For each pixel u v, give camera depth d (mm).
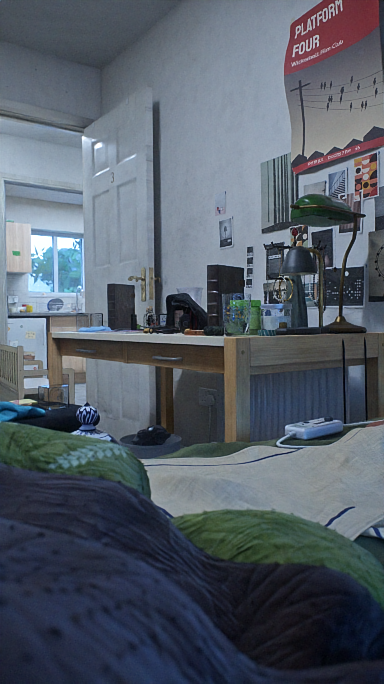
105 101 3382
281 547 323
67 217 7252
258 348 1307
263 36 2228
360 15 1829
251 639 274
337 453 884
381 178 1793
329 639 253
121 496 338
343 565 310
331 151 1940
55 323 6574
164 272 2880
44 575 170
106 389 3198
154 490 783
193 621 177
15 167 4627
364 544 584
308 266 1446
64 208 7225
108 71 3340
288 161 2127
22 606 115
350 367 1914
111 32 2984
